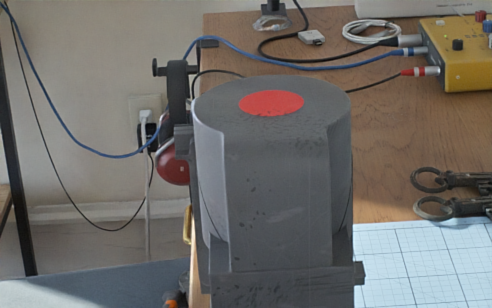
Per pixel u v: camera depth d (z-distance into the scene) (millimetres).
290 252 370
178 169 1774
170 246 2510
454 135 1414
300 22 1848
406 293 1081
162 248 2512
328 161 358
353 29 1776
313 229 367
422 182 1300
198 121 382
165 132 1874
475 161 1343
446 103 1509
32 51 2306
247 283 374
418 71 1541
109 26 2286
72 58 2315
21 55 2309
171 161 1767
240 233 367
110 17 2277
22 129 2385
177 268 1675
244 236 367
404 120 1464
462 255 1139
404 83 1581
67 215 2467
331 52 1711
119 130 2392
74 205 2392
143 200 2418
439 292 1079
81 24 2282
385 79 1553
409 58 1671
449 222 1204
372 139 1416
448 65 1515
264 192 360
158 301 1594
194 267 1153
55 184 2446
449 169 1327
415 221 1210
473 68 1519
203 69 1673
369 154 1376
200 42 1772
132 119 2352
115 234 2493
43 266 2526
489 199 1220
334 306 379
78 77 2335
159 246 2509
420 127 1442
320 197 361
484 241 1162
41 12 2268
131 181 2448
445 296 1072
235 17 1890
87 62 2320
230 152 360
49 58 2314
